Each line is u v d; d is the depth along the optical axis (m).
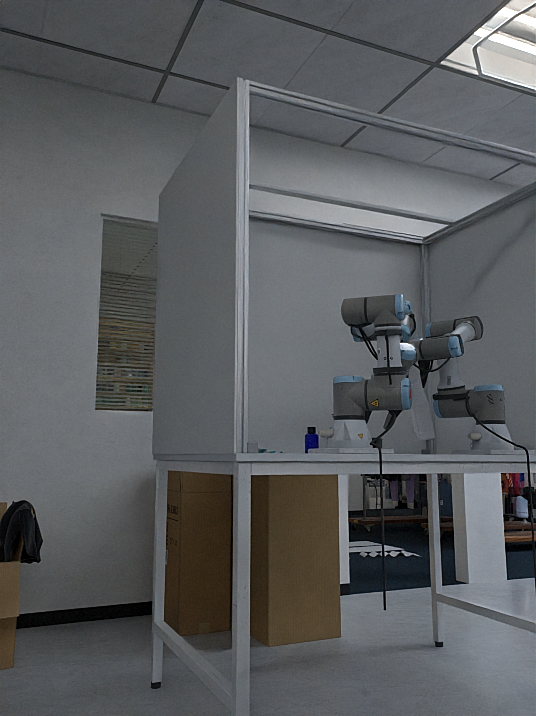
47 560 3.009
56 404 3.120
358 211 4.022
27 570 2.969
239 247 1.627
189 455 1.899
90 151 3.365
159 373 2.274
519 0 2.911
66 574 3.035
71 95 3.366
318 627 2.733
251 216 2.591
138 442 3.258
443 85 3.376
